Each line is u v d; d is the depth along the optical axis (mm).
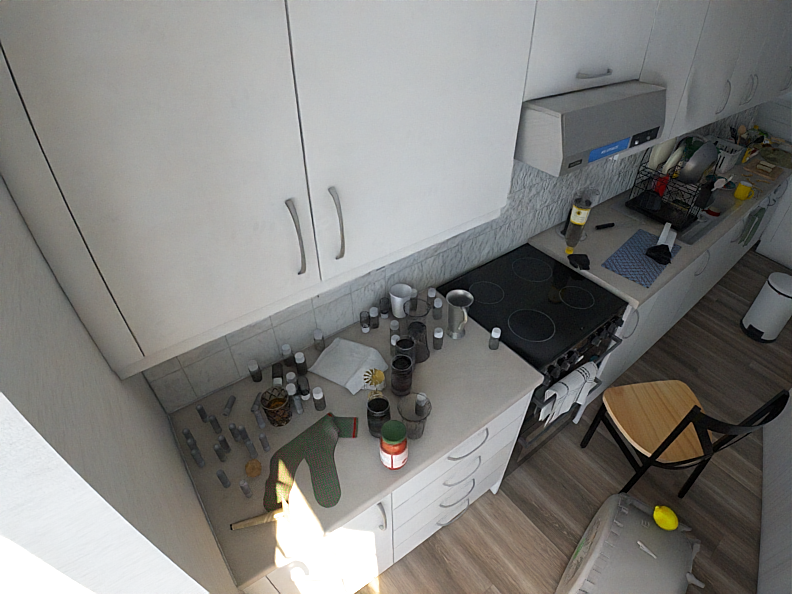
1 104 468
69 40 481
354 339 1538
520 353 1500
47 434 347
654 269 1855
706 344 2713
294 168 784
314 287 993
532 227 2026
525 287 1789
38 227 569
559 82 1110
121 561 474
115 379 760
